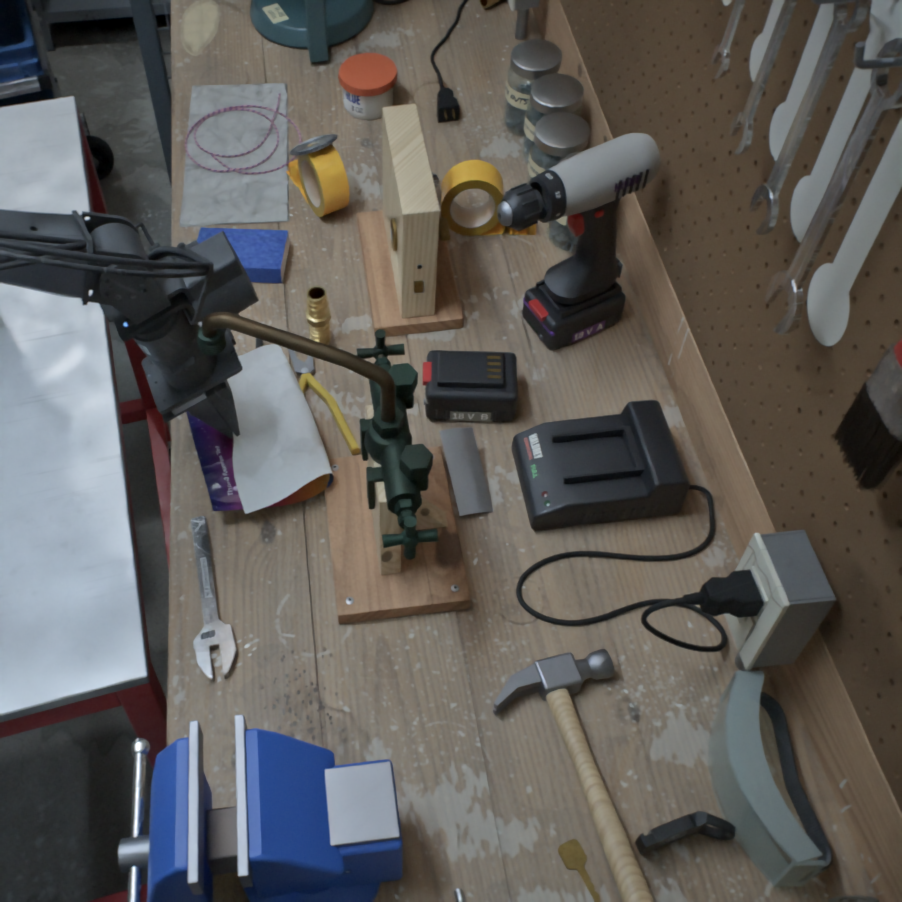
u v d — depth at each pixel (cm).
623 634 102.3
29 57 204.3
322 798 81.9
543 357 125.1
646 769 94.2
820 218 76.6
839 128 80.2
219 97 159.6
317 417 120.9
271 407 117.2
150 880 78.4
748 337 98.7
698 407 113.6
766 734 95.9
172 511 113.6
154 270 96.9
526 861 89.8
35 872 180.0
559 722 95.3
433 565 105.7
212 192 146.2
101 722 195.7
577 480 107.9
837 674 89.5
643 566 106.9
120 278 89.5
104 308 106.4
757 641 89.6
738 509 105.7
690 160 109.0
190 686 100.9
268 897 87.1
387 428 93.8
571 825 91.5
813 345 86.7
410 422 119.8
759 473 99.2
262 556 109.5
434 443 117.8
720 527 109.4
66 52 333.1
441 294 129.9
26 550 112.0
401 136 123.1
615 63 130.3
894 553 78.1
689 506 111.2
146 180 293.8
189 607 106.2
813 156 84.3
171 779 78.9
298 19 166.3
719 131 101.4
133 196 289.7
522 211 107.4
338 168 136.3
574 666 97.6
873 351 78.1
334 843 80.2
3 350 130.2
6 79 206.0
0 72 204.7
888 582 79.3
